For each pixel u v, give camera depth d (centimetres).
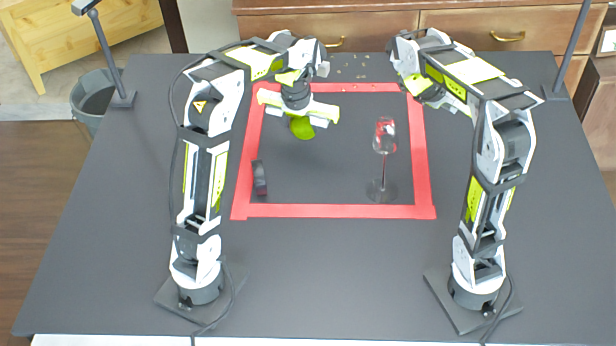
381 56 166.6
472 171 90.7
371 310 111.4
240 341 108.5
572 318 108.7
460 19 177.9
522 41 183.8
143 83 162.4
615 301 110.7
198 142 94.7
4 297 205.2
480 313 108.4
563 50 186.3
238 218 128.1
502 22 178.7
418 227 124.5
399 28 180.4
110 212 130.8
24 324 112.5
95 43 284.4
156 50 304.0
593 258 117.4
